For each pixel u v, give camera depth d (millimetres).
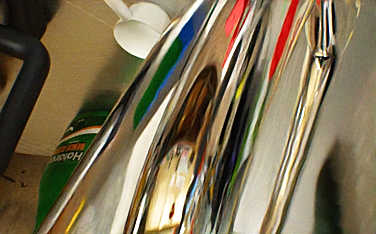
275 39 85
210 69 78
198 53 80
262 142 157
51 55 811
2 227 1116
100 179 164
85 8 733
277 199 143
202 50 80
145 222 72
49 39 790
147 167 75
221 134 75
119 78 801
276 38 85
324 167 152
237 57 79
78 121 862
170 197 72
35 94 649
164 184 72
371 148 160
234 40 80
